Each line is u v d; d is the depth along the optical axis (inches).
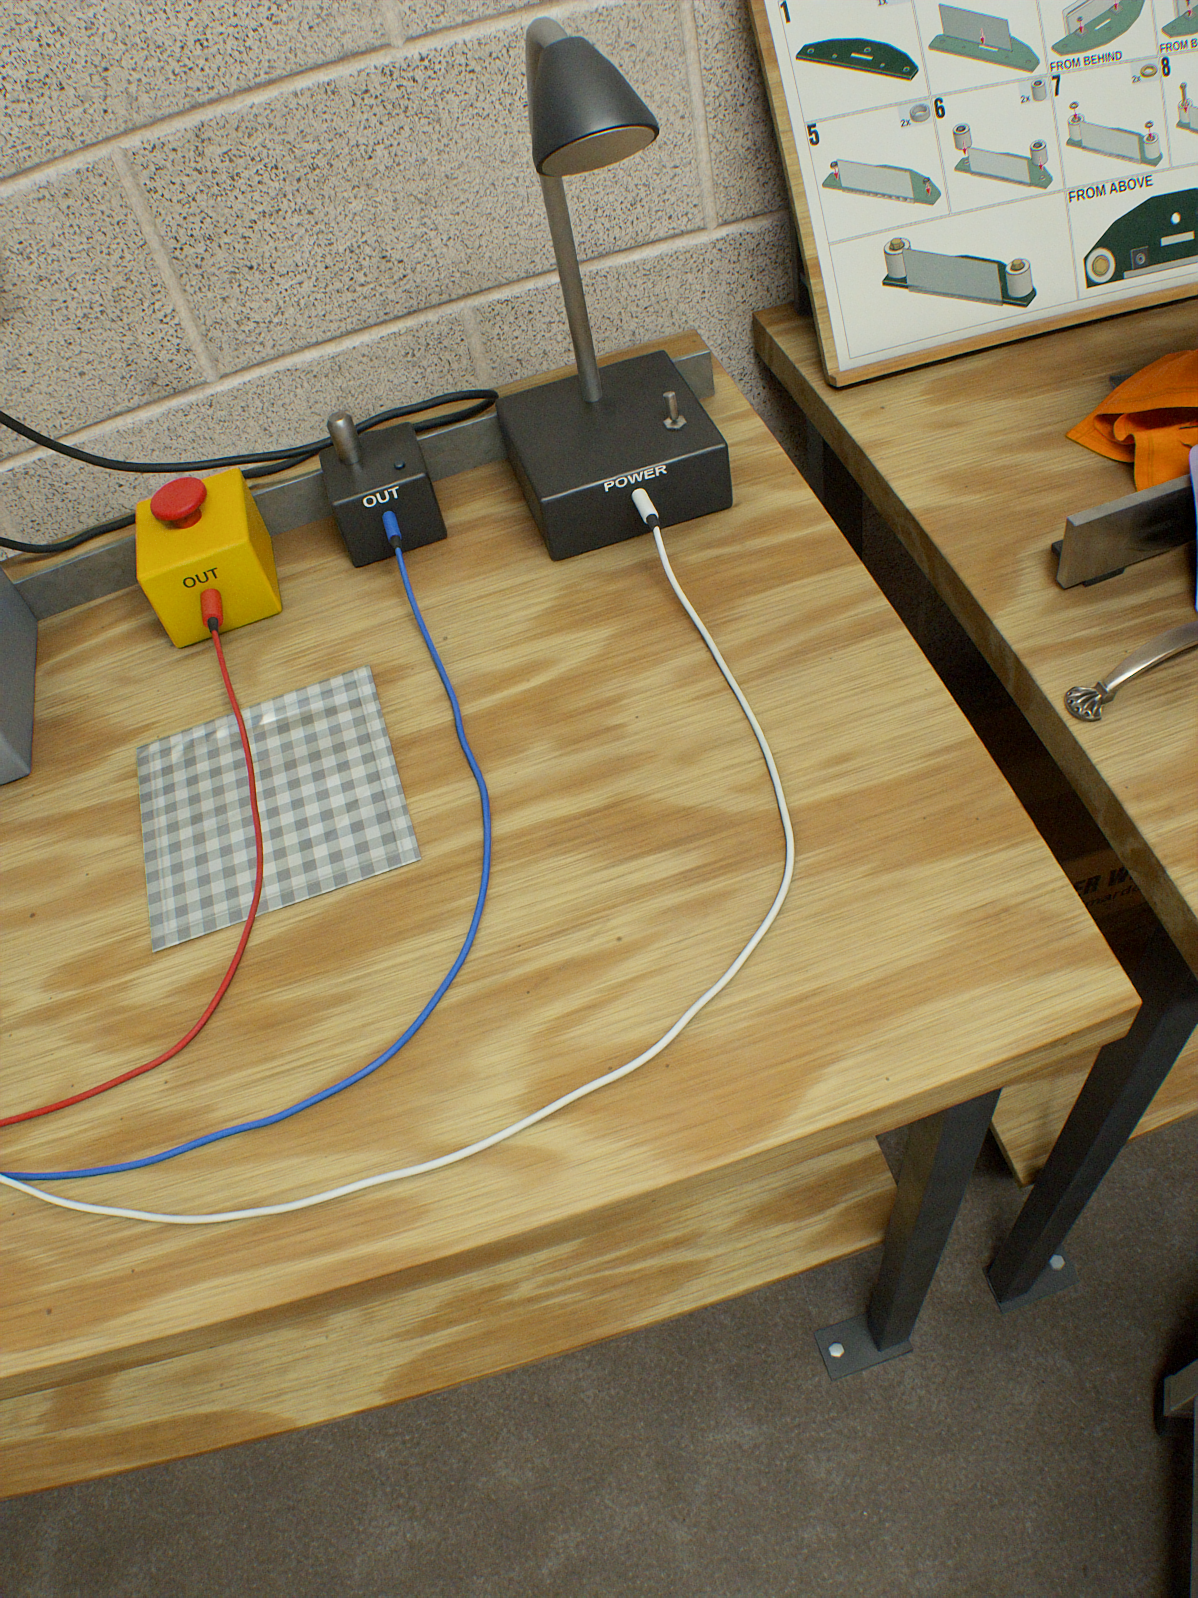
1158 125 31.62
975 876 23.67
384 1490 49.94
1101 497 29.56
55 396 33.45
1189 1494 43.62
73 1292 21.54
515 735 28.06
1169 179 32.47
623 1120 21.95
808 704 27.09
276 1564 48.48
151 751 29.85
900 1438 47.64
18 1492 40.99
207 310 32.92
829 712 26.85
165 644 32.35
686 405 31.12
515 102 30.67
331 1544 48.74
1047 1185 39.38
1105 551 26.98
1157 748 24.67
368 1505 49.61
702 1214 43.84
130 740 30.32
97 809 29.07
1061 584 27.59
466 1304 43.25
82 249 30.41
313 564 33.22
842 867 24.37
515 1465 49.80
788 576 29.66
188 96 28.16
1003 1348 49.05
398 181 31.58
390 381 36.38
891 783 25.40
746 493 31.84
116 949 26.35
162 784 29.09
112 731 30.66
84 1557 49.58
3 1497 41.05
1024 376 33.10
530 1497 48.84
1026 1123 43.52
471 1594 46.63
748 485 32.02
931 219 32.05
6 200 28.71
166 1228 22.09
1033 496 29.98
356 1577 47.71
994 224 32.39
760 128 32.93
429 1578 47.29
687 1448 49.06
